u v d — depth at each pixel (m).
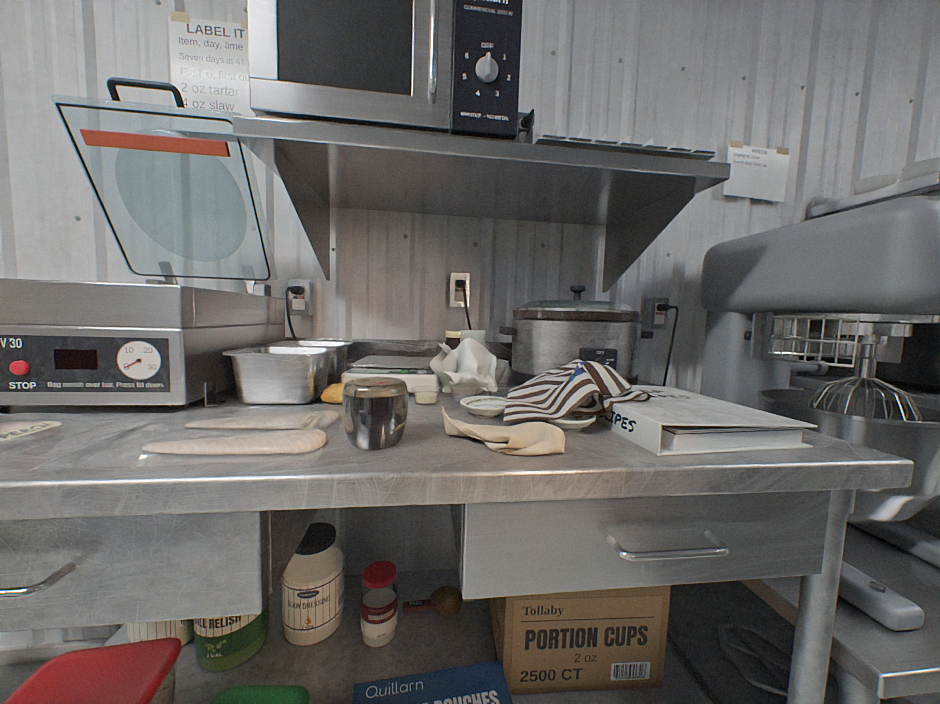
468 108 0.701
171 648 0.689
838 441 0.562
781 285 0.886
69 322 0.560
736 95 1.226
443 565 1.241
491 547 0.444
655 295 1.249
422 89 0.686
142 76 0.998
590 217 1.092
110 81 0.704
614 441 0.529
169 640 0.705
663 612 0.811
